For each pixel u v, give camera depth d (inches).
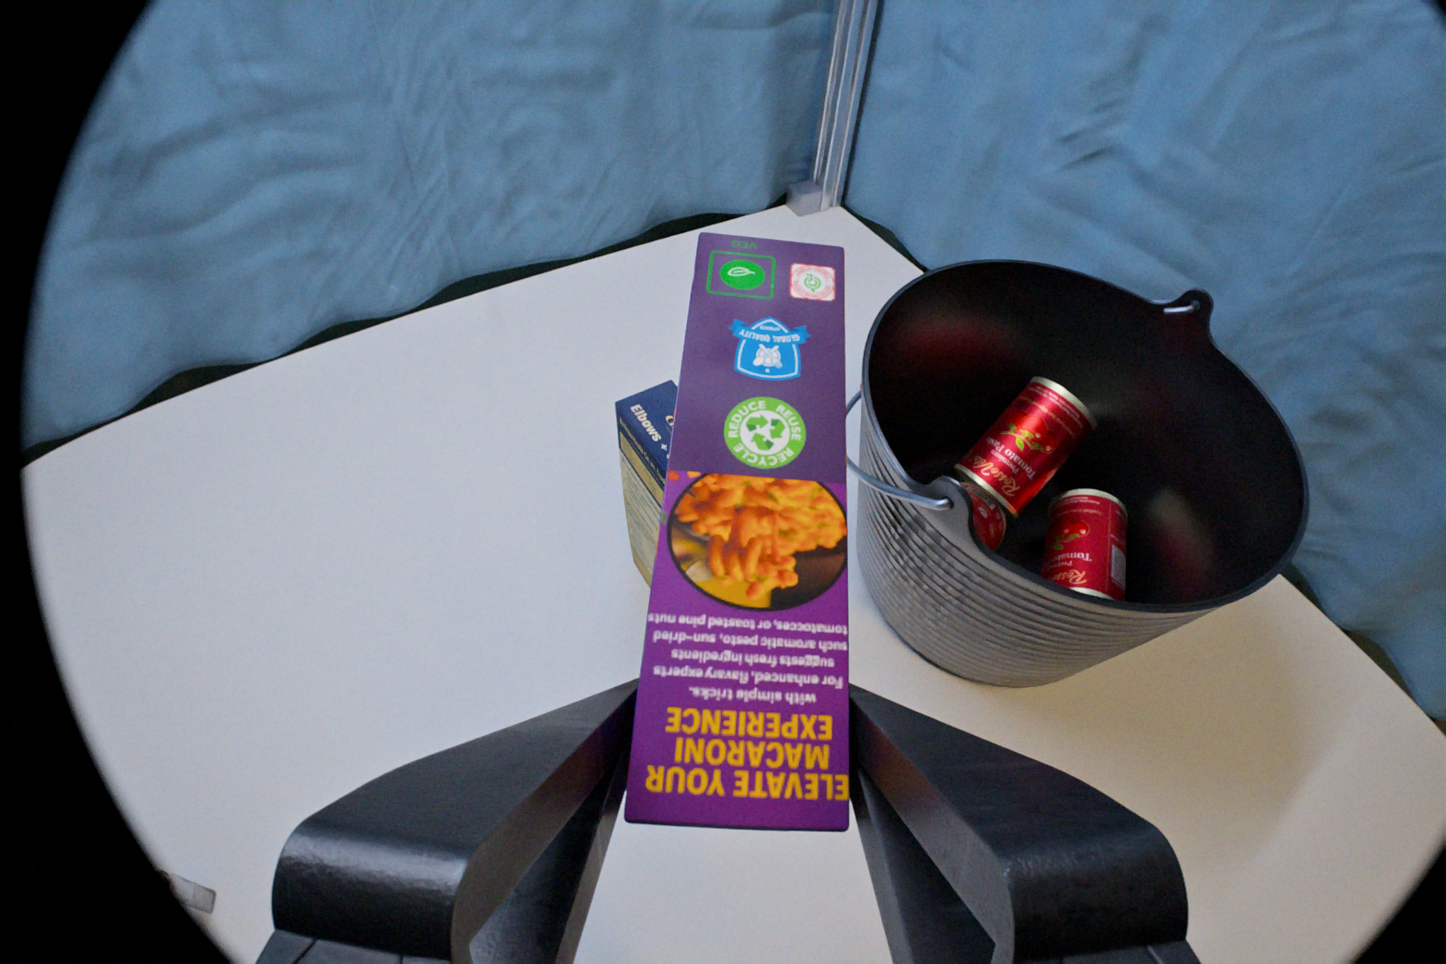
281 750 17.72
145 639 18.93
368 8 22.04
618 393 28.52
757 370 5.80
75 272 20.47
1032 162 29.43
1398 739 21.62
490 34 25.20
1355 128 19.03
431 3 23.33
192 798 16.26
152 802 15.81
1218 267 25.01
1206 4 21.23
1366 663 23.71
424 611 21.22
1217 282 25.26
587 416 27.48
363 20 22.13
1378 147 18.57
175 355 25.75
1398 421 21.32
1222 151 22.91
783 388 5.74
